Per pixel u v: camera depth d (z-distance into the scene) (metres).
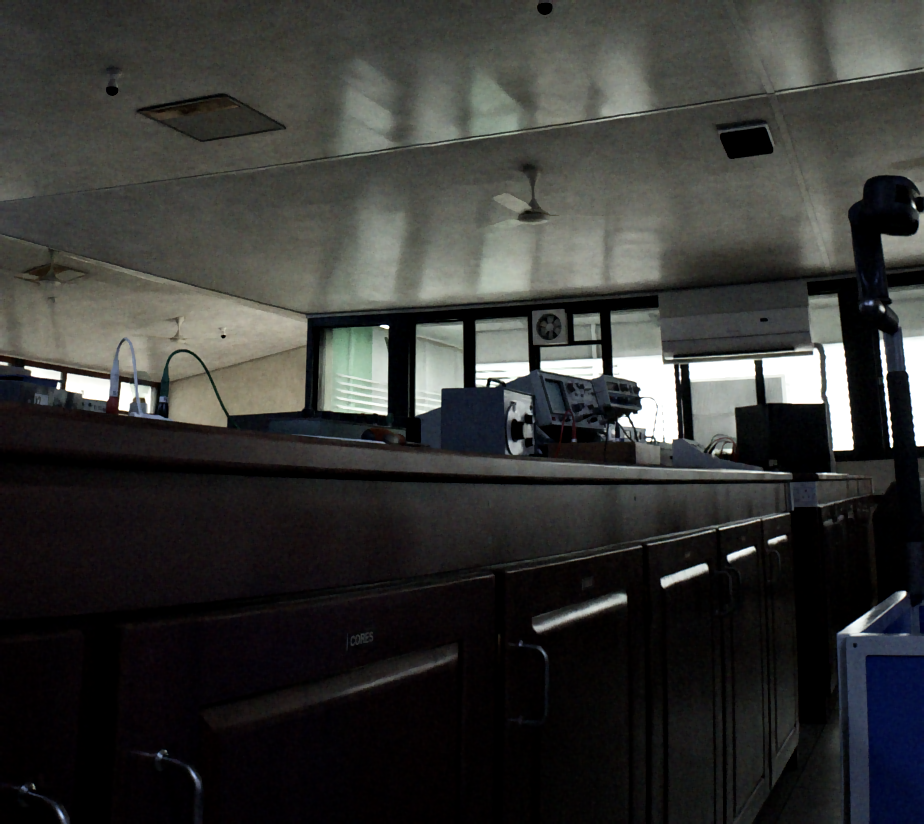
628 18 5.041
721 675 1.925
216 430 0.705
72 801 0.534
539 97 6.095
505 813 0.993
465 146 6.950
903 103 5.759
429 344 12.111
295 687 0.738
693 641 1.752
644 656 1.482
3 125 7.028
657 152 6.647
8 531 0.557
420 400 11.673
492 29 5.235
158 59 5.801
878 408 7.361
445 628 0.944
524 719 1.053
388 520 0.915
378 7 5.057
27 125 7.002
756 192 6.909
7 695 0.514
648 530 1.640
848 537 4.533
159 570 0.653
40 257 11.048
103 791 0.565
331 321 10.181
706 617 1.862
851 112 5.921
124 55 5.768
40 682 0.535
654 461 2.031
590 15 5.030
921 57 5.307
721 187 6.919
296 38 5.448
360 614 0.822
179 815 0.601
